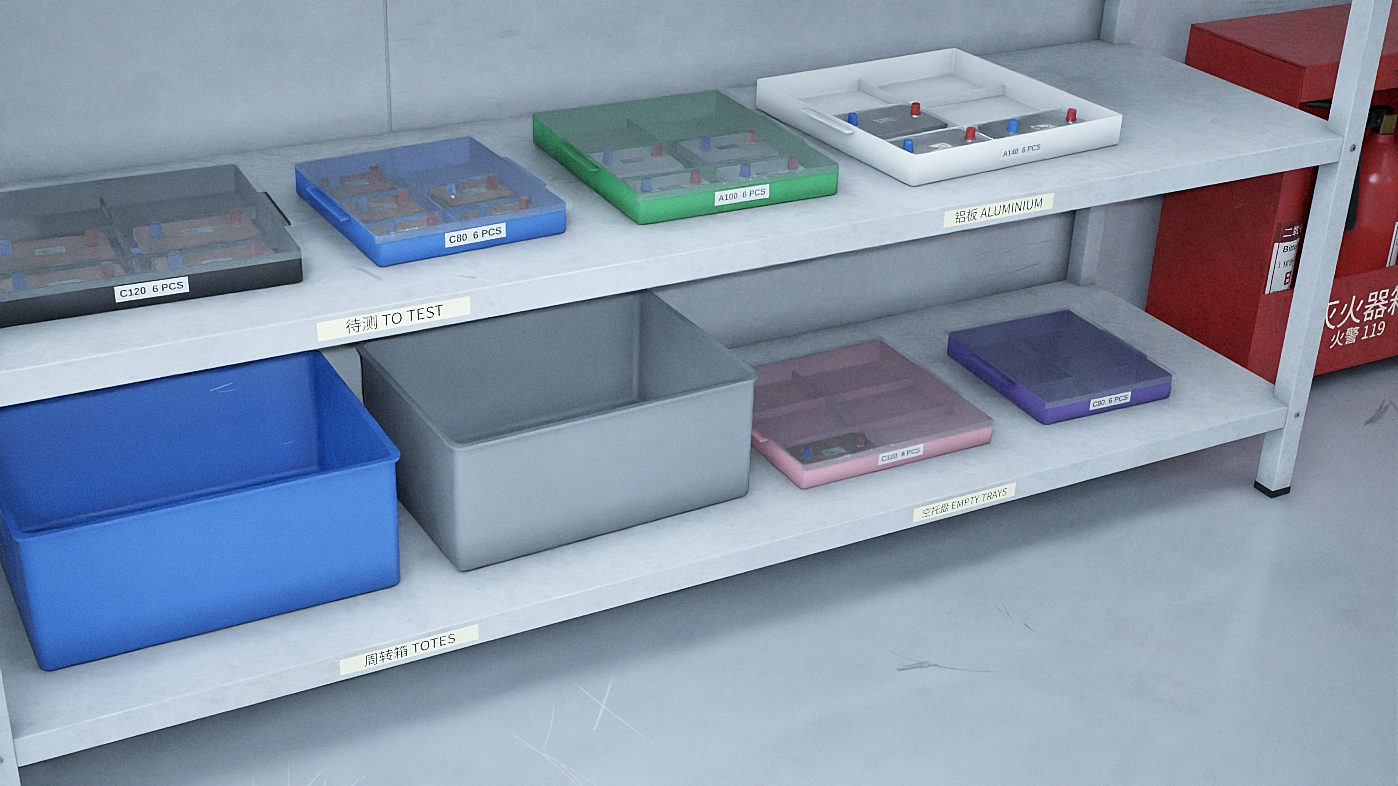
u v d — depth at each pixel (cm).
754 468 233.8
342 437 216.2
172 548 189.9
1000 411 250.8
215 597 195.0
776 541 218.3
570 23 232.7
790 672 219.5
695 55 243.7
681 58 242.9
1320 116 302.3
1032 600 235.7
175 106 212.3
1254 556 247.5
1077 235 289.4
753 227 201.1
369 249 188.2
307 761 201.2
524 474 207.5
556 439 207.8
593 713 210.9
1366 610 236.4
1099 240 289.1
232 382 218.1
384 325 179.6
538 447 207.0
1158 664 223.8
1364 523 256.6
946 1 260.3
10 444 207.8
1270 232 273.4
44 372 165.0
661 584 212.2
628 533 218.4
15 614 198.6
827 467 229.6
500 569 210.2
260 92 216.6
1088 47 271.3
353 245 192.4
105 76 206.9
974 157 217.9
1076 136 226.1
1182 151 229.7
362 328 178.5
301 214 199.8
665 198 200.2
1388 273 290.6
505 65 230.7
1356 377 299.4
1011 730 210.8
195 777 198.1
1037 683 219.3
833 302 273.6
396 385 214.0
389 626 199.1
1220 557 246.9
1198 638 229.2
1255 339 281.4
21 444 208.4
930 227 209.3
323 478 195.3
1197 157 227.9
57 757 200.3
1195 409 253.5
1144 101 248.1
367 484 198.3
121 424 213.4
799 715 211.9
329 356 235.9
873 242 206.1
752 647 223.9
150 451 216.7
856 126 227.5
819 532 221.2
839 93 245.1
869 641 226.0
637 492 217.4
